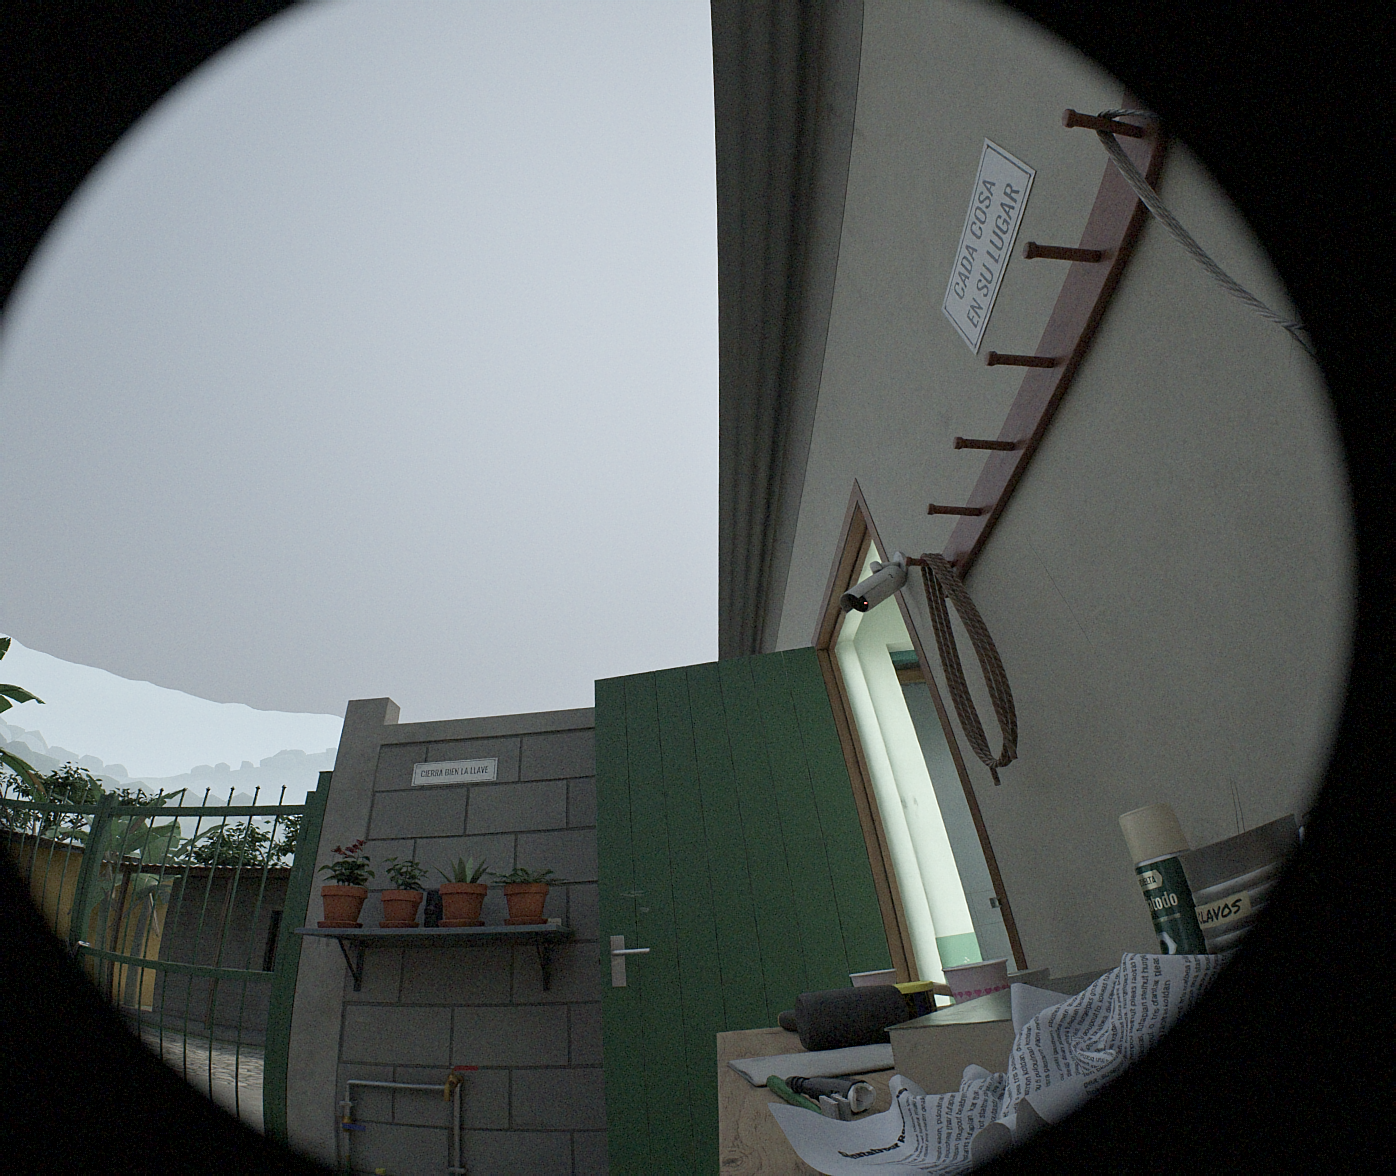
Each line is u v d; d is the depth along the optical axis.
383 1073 1.822
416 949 2.075
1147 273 0.550
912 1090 0.229
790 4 1.258
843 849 1.860
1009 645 0.942
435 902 2.044
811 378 1.945
